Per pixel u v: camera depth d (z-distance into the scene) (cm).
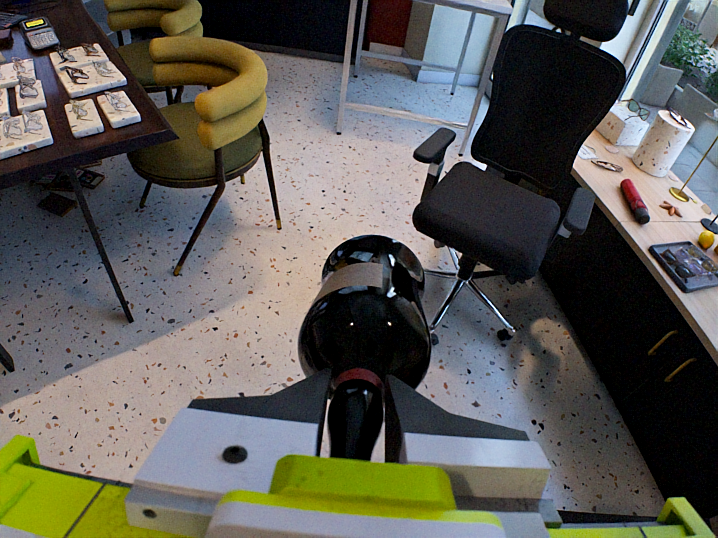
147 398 137.1
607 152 181.4
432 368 159.5
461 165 161.4
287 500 7.4
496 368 162.9
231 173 156.3
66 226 184.5
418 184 238.9
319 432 12.1
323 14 315.4
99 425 128.3
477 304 183.9
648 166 172.6
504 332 169.5
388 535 6.9
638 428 140.1
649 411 135.4
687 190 170.7
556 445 143.7
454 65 333.9
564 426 149.0
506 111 151.6
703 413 114.6
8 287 157.8
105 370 141.3
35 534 7.8
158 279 171.2
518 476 10.3
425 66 316.2
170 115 166.5
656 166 170.7
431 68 332.8
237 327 160.9
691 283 127.2
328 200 219.0
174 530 8.3
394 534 6.9
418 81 338.3
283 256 188.6
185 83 168.7
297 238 197.4
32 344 143.2
